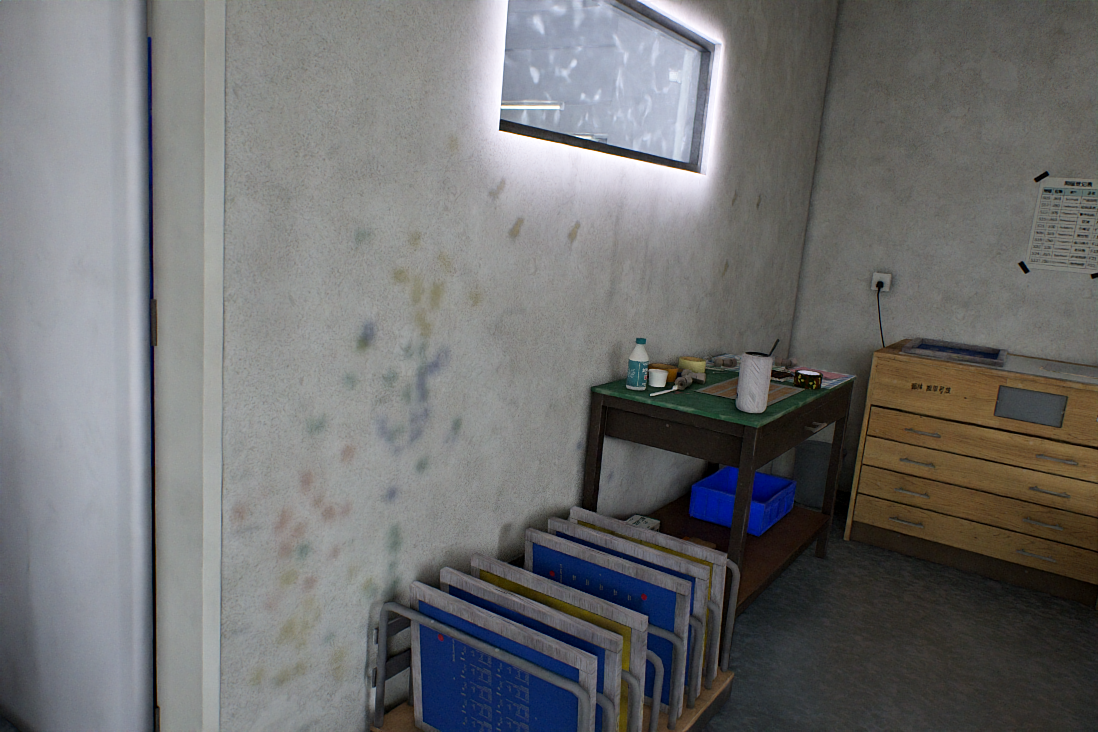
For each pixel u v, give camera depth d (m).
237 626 1.679
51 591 1.824
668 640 2.106
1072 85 3.697
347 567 1.919
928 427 3.499
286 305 1.640
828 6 4.078
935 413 3.479
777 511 3.284
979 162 3.934
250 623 1.706
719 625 2.269
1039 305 3.864
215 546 1.593
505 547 2.474
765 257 3.955
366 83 1.711
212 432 1.542
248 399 1.604
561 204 2.400
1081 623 3.103
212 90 1.421
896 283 4.201
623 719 1.939
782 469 4.647
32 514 1.833
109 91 1.475
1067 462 3.193
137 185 1.500
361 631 1.999
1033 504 3.313
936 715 2.413
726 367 3.315
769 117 3.672
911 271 4.156
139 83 1.471
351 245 1.755
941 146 4.016
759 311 4.020
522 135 2.227
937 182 4.044
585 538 2.335
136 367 1.560
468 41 1.947
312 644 1.867
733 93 3.294
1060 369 3.489
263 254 1.574
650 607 2.113
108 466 1.626
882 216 4.202
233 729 1.718
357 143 1.719
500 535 2.440
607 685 1.783
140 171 1.500
